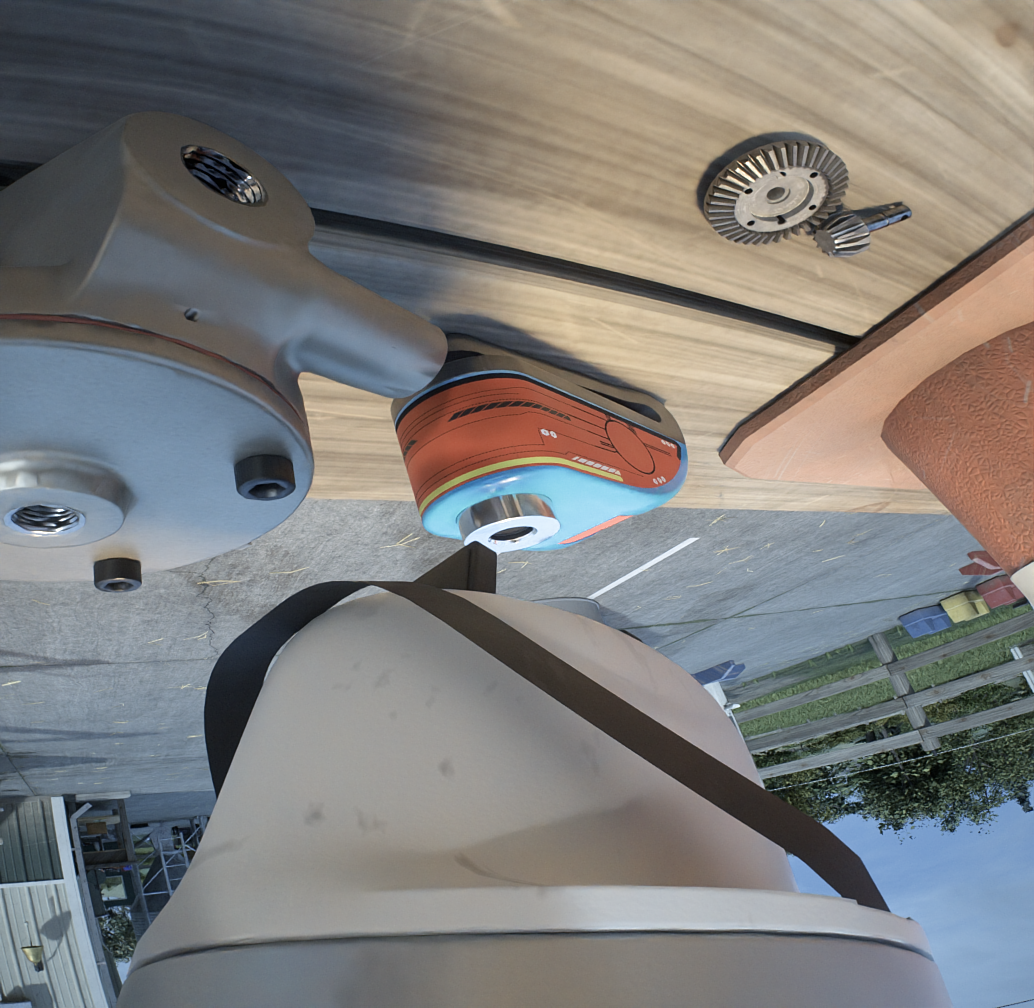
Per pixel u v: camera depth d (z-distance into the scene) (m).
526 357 0.205
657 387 0.245
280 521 0.118
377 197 0.144
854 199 0.172
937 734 5.718
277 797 0.059
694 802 0.069
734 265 0.190
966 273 0.205
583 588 2.540
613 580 2.528
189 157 0.090
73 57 0.095
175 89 0.108
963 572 4.111
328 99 0.118
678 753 0.063
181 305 0.080
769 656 5.857
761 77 0.130
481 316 0.190
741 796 0.059
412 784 0.059
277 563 1.745
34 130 0.106
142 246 0.075
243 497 0.108
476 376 0.174
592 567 2.328
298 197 0.103
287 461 0.099
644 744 0.062
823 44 0.123
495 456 0.162
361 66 0.113
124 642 2.068
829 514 2.374
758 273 0.196
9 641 1.863
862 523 2.583
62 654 2.060
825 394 0.253
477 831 0.055
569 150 0.142
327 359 0.099
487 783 0.060
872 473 0.345
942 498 0.280
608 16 0.112
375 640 0.079
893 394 0.265
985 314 0.220
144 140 0.080
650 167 0.151
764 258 0.190
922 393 0.261
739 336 0.225
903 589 4.301
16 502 0.086
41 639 1.900
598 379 0.229
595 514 0.188
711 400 0.262
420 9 0.104
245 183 0.097
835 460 0.317
